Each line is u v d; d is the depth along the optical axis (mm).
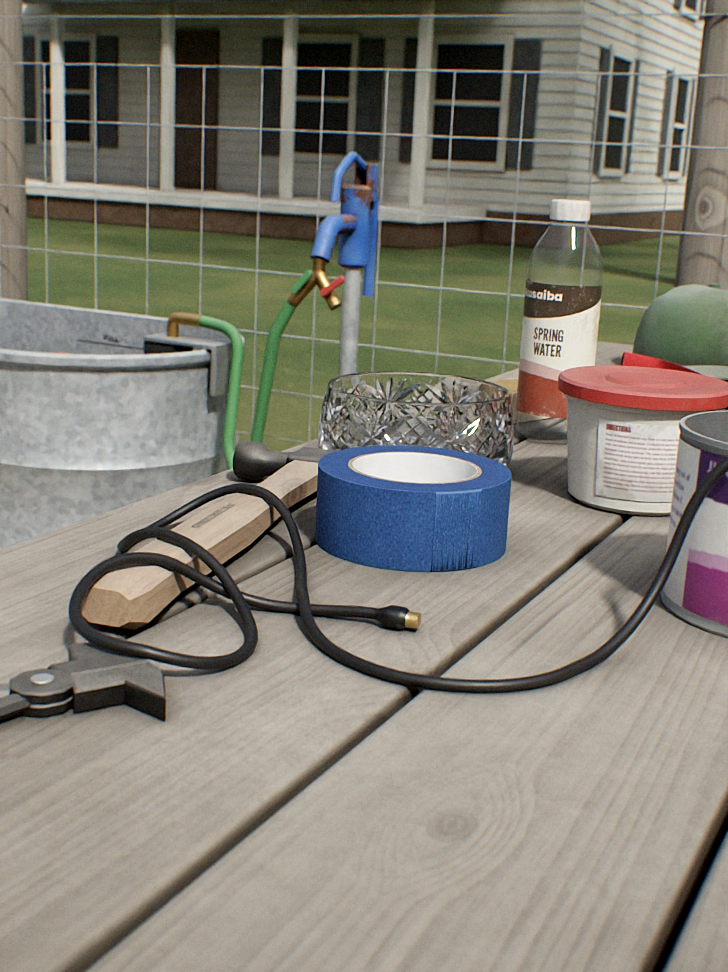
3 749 497
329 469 765
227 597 657
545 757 513
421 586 713
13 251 3270
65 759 492
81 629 574
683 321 1452
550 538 817
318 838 444
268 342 2337
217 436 2600
